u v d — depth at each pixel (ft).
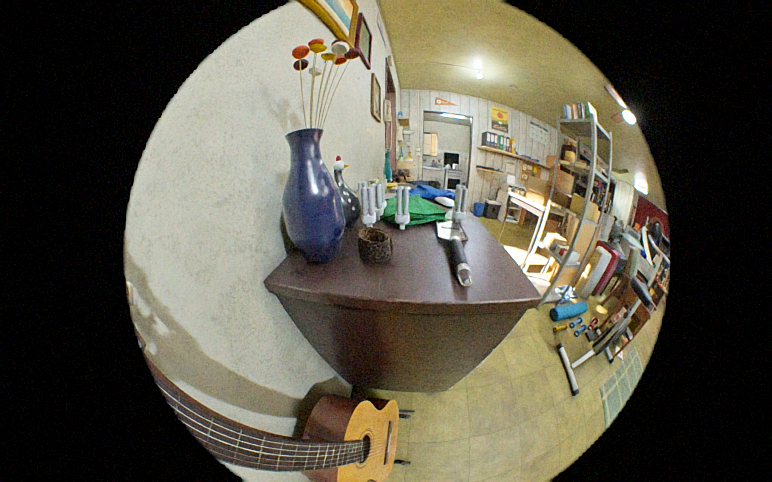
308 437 0.419
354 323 0.847
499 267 0.830
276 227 0.831
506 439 0.961
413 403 1.910
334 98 1.109
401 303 0.653
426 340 0.883
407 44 2.416
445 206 1.881
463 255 0.792
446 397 1.953
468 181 9.600
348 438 0.523
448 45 2.180
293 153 0.571
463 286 0.711
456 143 13.579
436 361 1.072
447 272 0.805
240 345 0.483
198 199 0.279
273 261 0.821
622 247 3.461
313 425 0.551
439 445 1.195
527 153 7.652
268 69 0.281
